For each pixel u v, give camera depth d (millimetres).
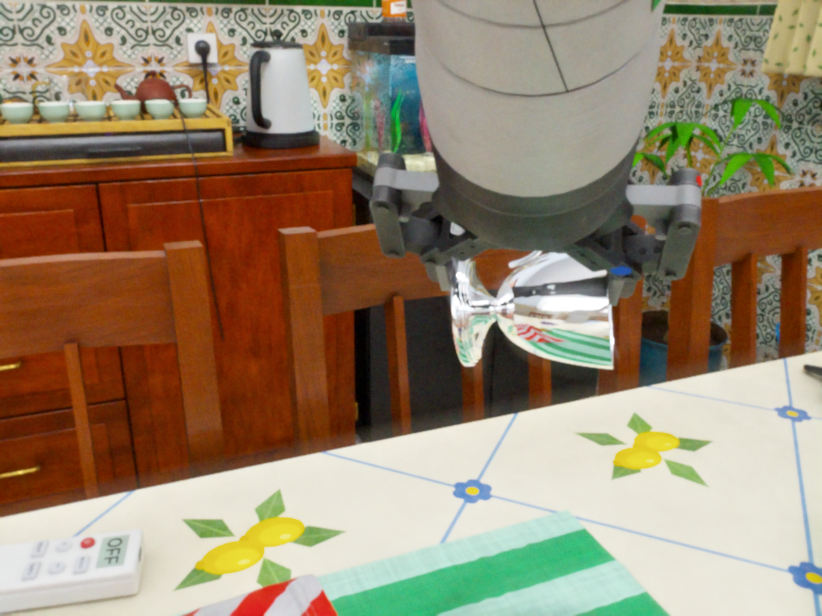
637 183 2463
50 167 1402
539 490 615
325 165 1586
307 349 701
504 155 221
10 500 1569
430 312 1898
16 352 622
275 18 1853
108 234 1466
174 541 548
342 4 1904
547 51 179
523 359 2068
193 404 657
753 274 911
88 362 1533
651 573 525
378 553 539
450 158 243
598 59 186
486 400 2067
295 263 679
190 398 655
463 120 216
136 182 1454
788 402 765
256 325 1648
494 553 540
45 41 1682
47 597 481
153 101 1523
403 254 363
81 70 1729
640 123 234
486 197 249
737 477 638
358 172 1962
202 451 670
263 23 1847
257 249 1590
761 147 2209
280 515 578
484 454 665
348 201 1636
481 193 249
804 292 948
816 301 2099
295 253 677
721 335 2239
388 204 316
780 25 1882
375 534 559
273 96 1617
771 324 2255
